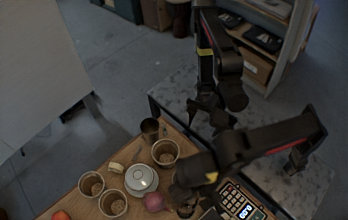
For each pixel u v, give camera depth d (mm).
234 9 1910
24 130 1544
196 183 421
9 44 1082
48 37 1251
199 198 716
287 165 729
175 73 1094
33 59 1269
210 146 445
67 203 758
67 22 3229
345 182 1347
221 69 534
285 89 1988
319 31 2492
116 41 2704
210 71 822
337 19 2696
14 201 1690
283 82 2039
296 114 1814
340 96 1835
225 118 564
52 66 1409
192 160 417
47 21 1175
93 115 2041
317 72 2060
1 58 1093
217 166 417
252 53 1842
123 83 2279
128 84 2262
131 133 1944
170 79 1076
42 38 1225
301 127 388
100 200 674
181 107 979
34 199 1691
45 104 1558
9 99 1300
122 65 2433
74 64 1533
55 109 1658
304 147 442
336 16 2755
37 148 1980
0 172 1874
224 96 546
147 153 836
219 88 584
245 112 922
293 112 1831
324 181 684
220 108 588
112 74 2375
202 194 504
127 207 714
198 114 948
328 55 2198
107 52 2602
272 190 720
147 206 669
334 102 1809
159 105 1038
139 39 2662
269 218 631
